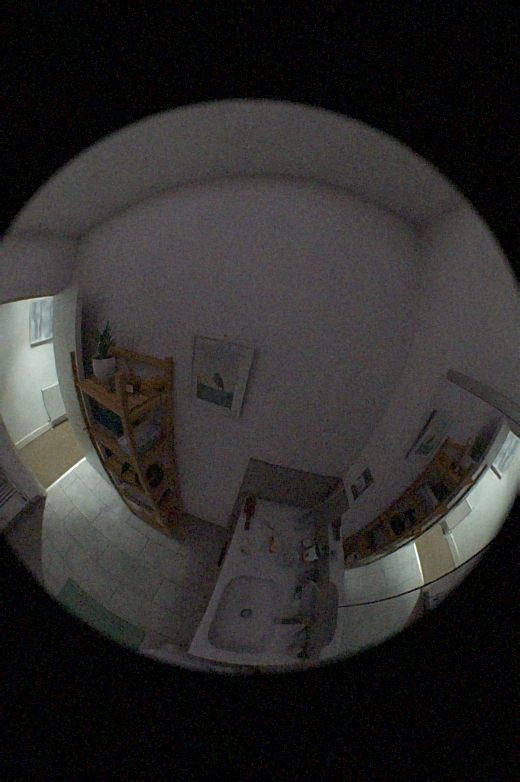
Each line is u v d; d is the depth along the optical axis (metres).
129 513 1.047
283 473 0.764
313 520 0.755
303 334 0.542
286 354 0.579
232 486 0.899
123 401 0.439
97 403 1.003
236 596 0.346
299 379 0.599
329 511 0.660
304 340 0.548
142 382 0.717
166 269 0.550
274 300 0.523
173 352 0.676
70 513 0.631
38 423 1.059
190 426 0.795
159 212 0.434
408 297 0.377
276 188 0.329
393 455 0.421
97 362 0.542
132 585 0.386
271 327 0.558
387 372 0.503
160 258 0.534
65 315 0.555
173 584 0.562
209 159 0.196
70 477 0.974
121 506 1.071
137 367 0.755
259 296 0.528
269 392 0.642
